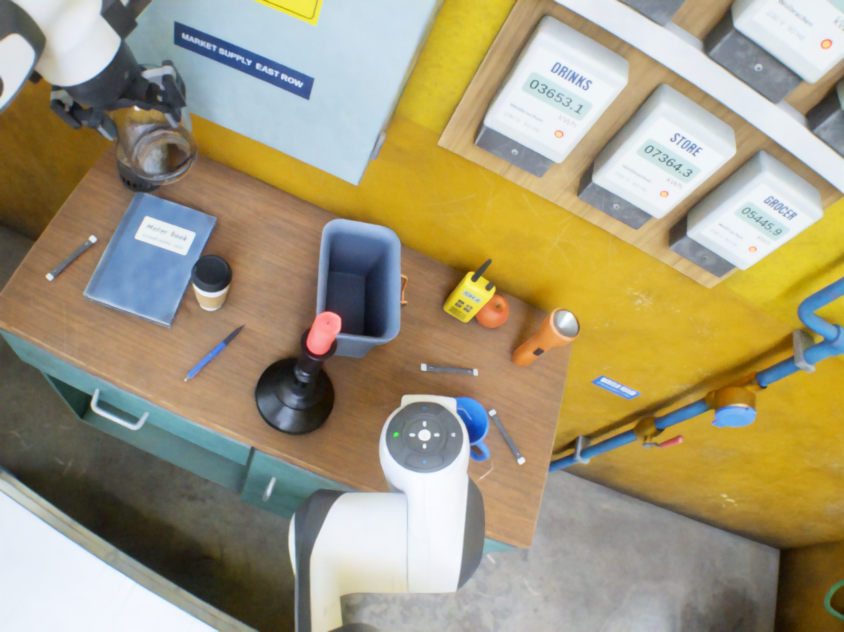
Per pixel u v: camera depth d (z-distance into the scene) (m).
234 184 1.089
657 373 1.294
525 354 1.095
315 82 0.687
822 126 0.608
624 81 0.648
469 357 1.109
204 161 1.087
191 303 0.967
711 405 1.201
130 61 0.491
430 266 1.164
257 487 1.243
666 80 0.680
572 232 0.995
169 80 0.526
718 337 1.115
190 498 1.550
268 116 0.758
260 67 0.686
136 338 0.909
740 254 0.816
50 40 0.382
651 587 1.910
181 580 1.449
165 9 0.637
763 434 1.390
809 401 1.203
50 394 1.516
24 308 0.857
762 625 1.995
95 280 0.904
